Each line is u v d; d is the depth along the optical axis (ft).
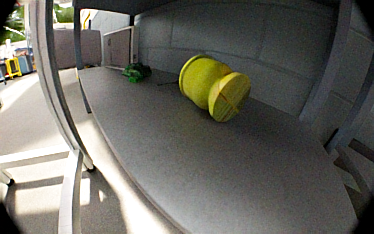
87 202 0.742
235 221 0.185
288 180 0.278
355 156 0.355
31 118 1.379
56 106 0.584
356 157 0.343
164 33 1.773
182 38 1.592
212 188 0.263
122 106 0.580
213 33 1.280
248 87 0.514
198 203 0.224
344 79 0.497
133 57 1.432
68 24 9.053
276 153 0.404
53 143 1.160
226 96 0.464
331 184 0.222
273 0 0.689
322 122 0.767
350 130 0.424
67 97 2.622
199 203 0.224
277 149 0.428
